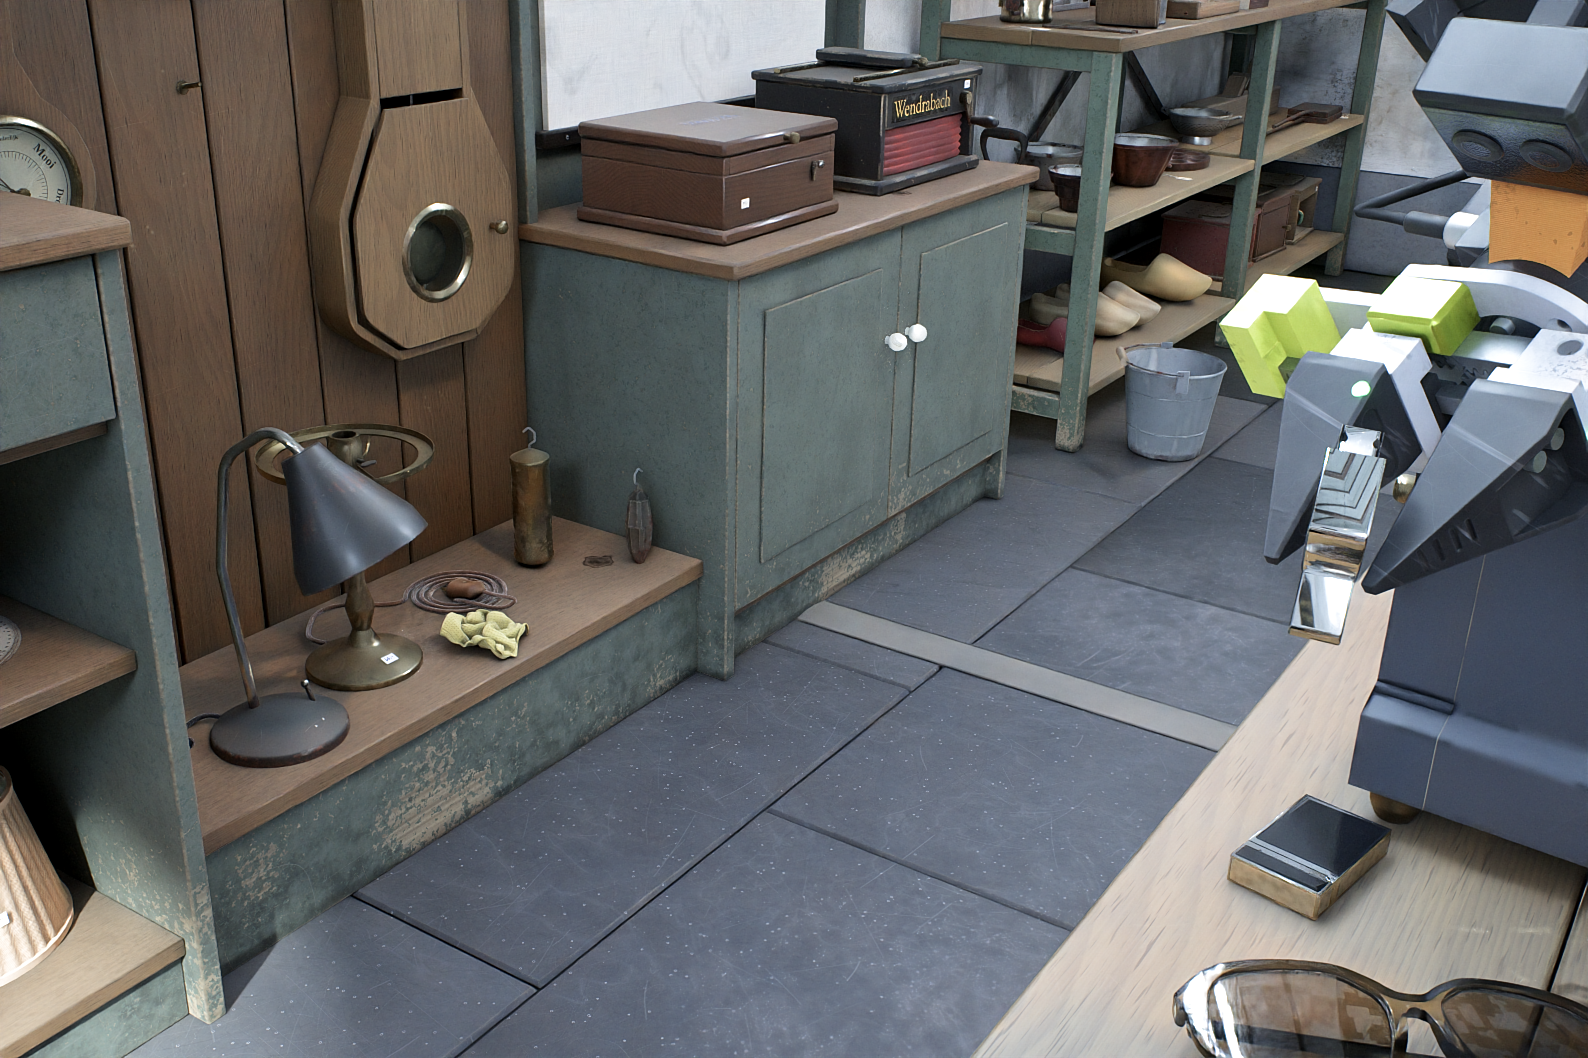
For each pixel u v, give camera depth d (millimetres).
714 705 2259
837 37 2893
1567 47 376
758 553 2317
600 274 2210
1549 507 402
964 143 2741
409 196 1989
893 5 3098
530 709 2030
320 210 1933
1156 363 3320
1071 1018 531
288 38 1865
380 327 2000
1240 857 600
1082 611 2575
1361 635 803
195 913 1574
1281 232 4418
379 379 2105
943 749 2164
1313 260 4858
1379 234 4728
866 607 2568
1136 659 2424
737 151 2135
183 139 1776
